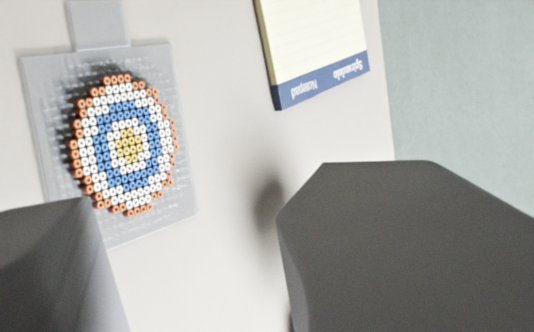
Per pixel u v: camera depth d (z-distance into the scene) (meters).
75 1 0.376
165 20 0.432
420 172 0.083
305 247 0.061
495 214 0.065
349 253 0.059
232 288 0.480
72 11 0.374
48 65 0.361
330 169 0.088
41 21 0.358
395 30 1.835
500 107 1.721
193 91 0.451
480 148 1.772
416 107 1.848
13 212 0.092
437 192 0.074
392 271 0.054
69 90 0.372
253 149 0.502
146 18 0.418
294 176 0.545
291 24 0.532
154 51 0.423
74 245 0.088
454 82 1.774
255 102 0.505
